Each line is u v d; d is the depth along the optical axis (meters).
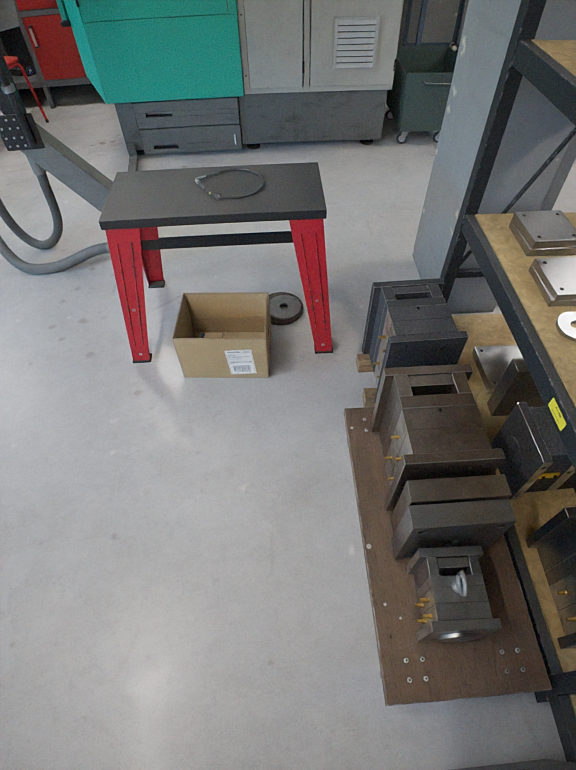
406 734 1.103
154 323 1.992
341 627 1.257
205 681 1.181
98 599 1.308
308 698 1.155
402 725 1.115
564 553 1.142
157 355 1.878
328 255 2.260
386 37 2.418
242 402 1.728
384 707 1.139
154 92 2.569
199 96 2.602
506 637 1.099
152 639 1.244
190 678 1.186
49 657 1.216
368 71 2.553
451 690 1.034
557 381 1.057
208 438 1.635
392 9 2.314
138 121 2.719
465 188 1.570
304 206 1.460
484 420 1.545
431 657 1.077
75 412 1.712
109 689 1.170
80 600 1.307
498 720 1.114
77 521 1.453
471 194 1.420
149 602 1.303
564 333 1.136
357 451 1.424
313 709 1.140
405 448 1.150
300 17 2.326
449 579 1.040
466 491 1.076
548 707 1.127
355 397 1.734
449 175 1.705
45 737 1.104
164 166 2.842
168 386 1.780
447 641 1.054
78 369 1.840
